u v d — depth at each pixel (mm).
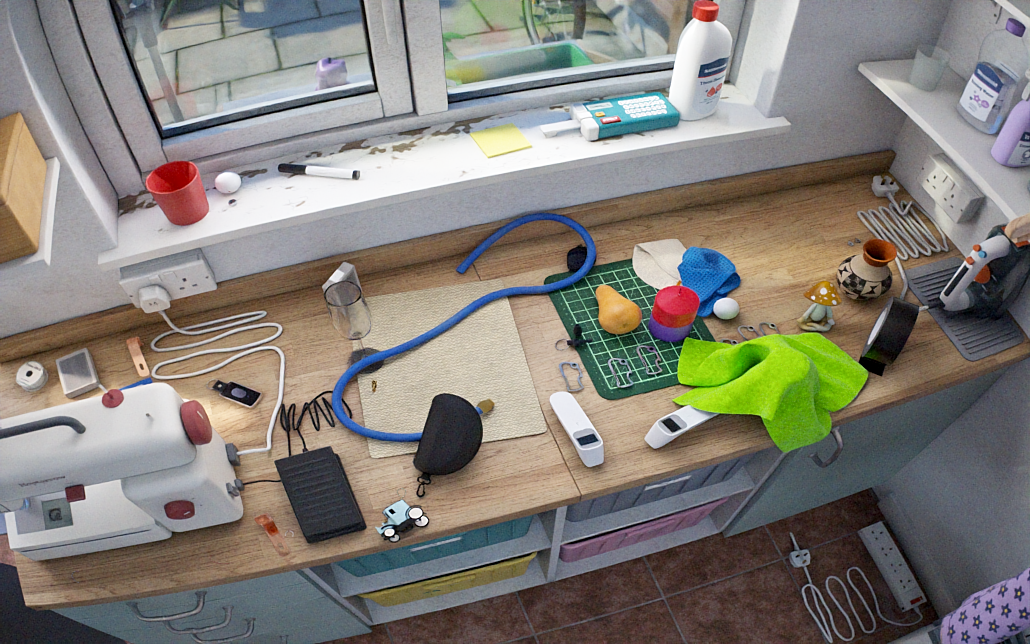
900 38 1304
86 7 940
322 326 1382
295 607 1398
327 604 1433
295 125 1302
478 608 1925
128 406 957
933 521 1860
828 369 1328
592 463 1208
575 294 1427
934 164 1444
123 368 1321
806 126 1471
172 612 1249
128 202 1276
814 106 1423
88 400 963
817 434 1248
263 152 1317
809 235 1528
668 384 1314
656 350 1355
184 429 975
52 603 1038
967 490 1694
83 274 1235
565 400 1270
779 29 1260
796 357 1185
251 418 1267
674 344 1363
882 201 1595
